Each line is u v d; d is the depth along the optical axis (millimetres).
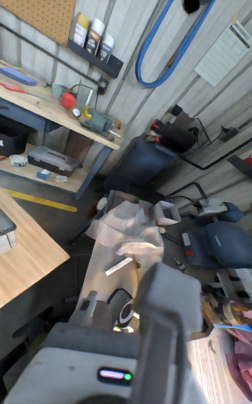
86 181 1155
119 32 807
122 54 881
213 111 1126
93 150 1514
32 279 330
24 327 611
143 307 54
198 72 929
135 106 1126
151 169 1097
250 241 414
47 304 784
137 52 880
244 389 277
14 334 612
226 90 1004
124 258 375
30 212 1103
